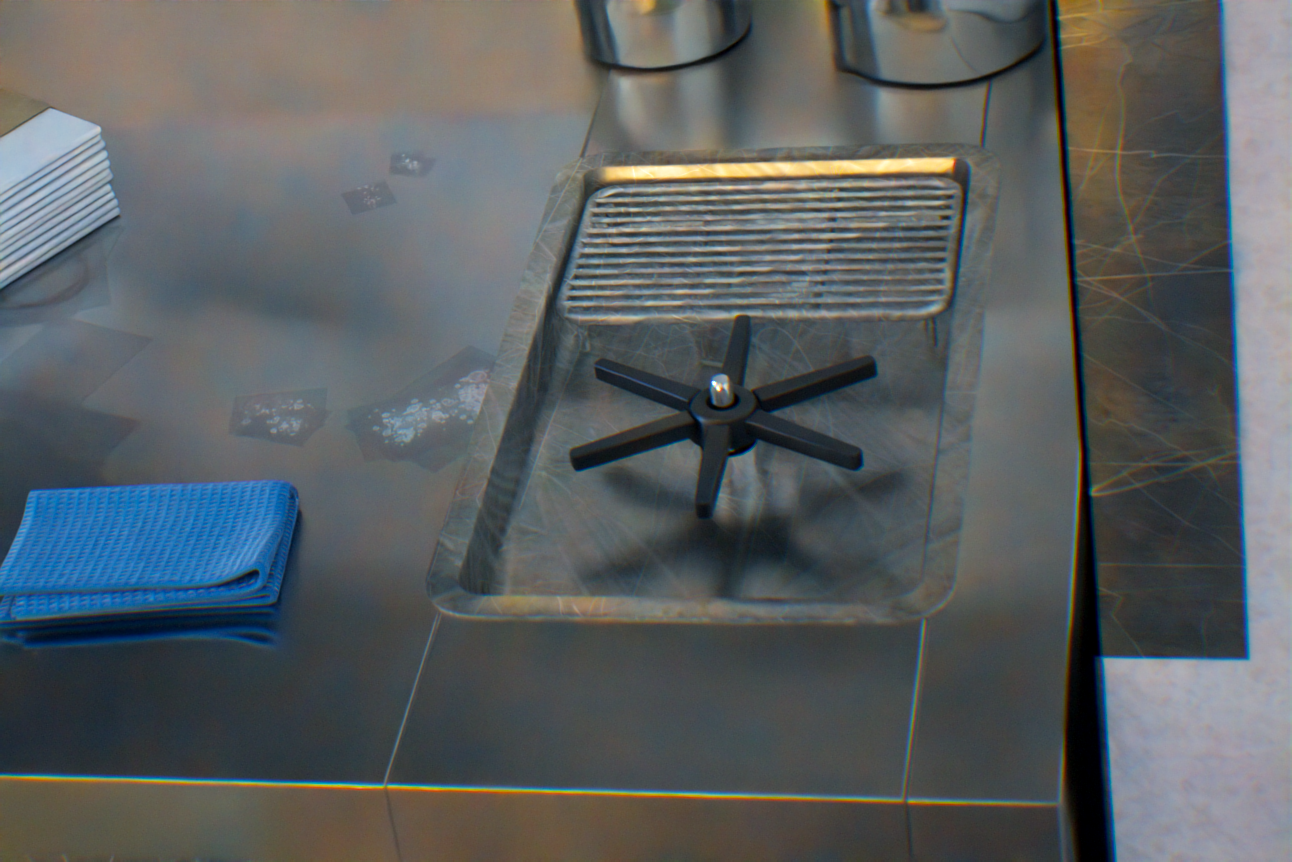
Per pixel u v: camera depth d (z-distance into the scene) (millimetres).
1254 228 973
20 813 1138
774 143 1415
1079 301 996
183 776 1115
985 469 1190
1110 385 1008
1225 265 979
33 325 1386
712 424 1242
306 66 1548
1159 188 971
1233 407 1002
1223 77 949
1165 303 990
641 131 1443
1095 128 966
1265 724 1061
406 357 1317
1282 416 1002
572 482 1277
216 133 1506
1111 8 946
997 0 1417
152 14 1623
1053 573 1132
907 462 1252
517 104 1482
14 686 1174
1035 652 1098
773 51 1486
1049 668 1090
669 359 1339
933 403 1282
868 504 1233
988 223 1330
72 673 1175
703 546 1228
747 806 1063
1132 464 1021
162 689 1158
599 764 1085
